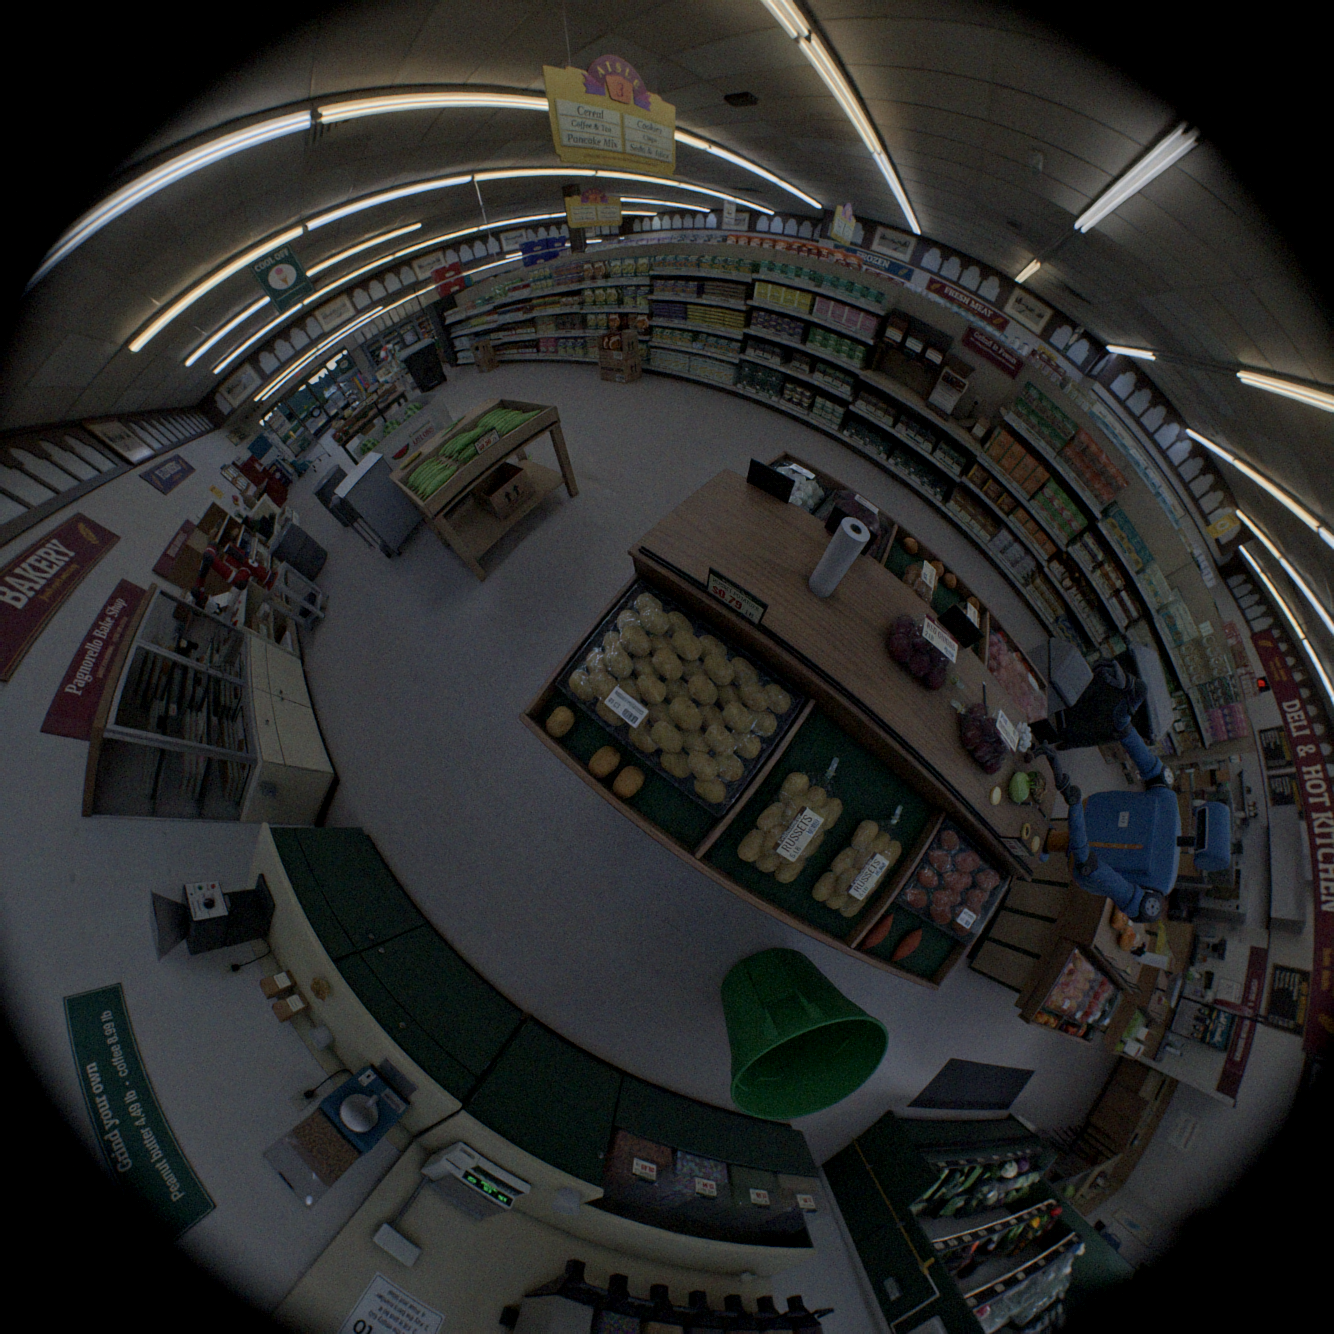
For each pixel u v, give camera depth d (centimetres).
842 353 160.7
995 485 154.1
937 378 137.5
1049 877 87.2
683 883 143.9
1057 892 74.4
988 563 211.5
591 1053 102.7
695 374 263.9
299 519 265.4
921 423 178.7
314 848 81.9
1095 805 47.1
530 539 203.3
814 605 80.7
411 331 391.6
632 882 143.8
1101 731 102.7
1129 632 94.2
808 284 115.5
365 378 408.7
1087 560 112.0
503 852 145.6
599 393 274.3
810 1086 53.5
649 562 83.9
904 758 70.0
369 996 47.7
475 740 163.4
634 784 82.6
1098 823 41.8
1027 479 124.1
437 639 181.8
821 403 218.3
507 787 156.5
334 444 368.4
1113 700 92.1
